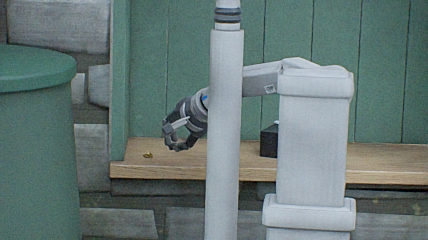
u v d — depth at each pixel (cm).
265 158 233.8
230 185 185.3
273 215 172.7
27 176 173.0
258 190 229.9
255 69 203.5
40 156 174.7
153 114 246.7
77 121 227.2
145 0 242.1
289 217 172.5
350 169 226.8
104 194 230.1
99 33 223.1
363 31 244.3
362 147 246.5
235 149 184.7
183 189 229.6
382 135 248.7
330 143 171.8
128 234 231.4
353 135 248.5
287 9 243.1
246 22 243.5
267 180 226.1
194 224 230.8
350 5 243.3
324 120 171.2
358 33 244.4
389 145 249.3
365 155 239.2
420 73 246.3
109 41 224.2
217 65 181.7
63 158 179.9
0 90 167.9
